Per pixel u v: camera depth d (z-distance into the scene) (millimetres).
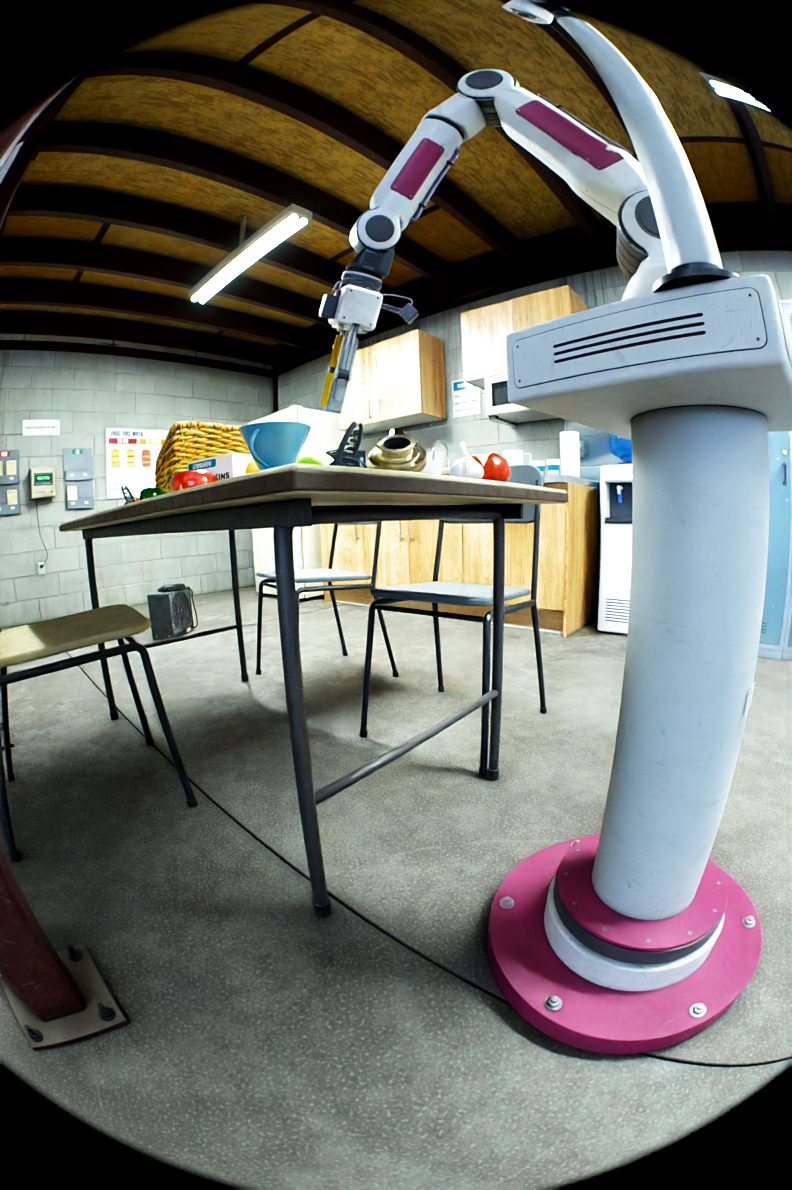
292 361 4483
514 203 2235
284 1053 430
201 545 4481
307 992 544
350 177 1998
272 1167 213
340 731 1477
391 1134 300
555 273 2650
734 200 1649
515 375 438
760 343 251
